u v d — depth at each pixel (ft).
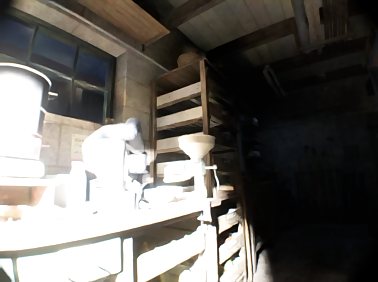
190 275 3.188
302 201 11.730
